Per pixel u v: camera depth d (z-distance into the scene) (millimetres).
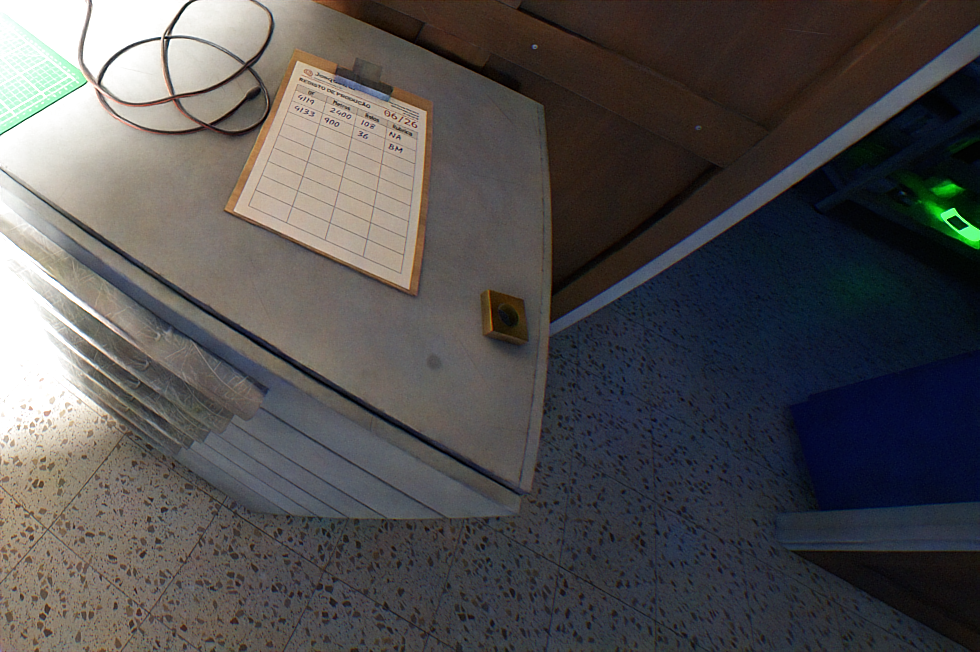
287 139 544
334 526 768
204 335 399
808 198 1067
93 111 598
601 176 564
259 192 490
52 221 488
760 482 518
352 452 343
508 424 274
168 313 422
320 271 417
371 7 759
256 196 487
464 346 336
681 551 495
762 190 356
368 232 439
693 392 736
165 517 837
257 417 436
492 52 620
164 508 853
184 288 418
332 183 491
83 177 523
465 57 660
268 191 490
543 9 541
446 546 677
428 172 489
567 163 605
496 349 326
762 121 344
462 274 390
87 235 474
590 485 672
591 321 985
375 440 305
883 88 217
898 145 966
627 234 557
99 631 658
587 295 641
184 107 598
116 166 532
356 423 311
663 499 587
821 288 793
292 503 562
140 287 430
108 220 480
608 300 610
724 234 1064
